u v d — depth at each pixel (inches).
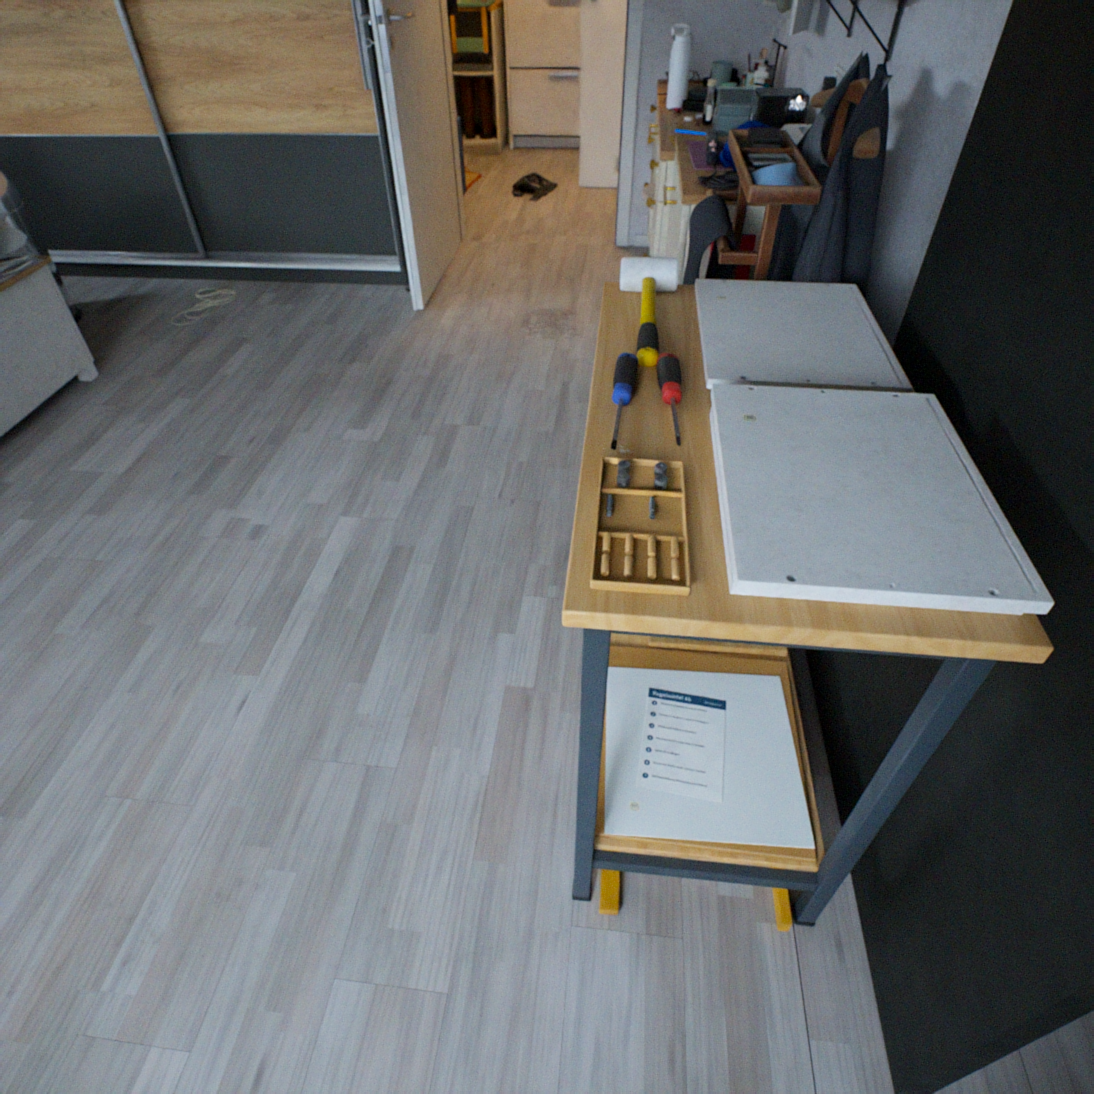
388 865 50.47
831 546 26.39
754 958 45.62
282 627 67.52
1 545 76.97
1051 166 30.93
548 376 103.12
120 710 60.65
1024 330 32.30
